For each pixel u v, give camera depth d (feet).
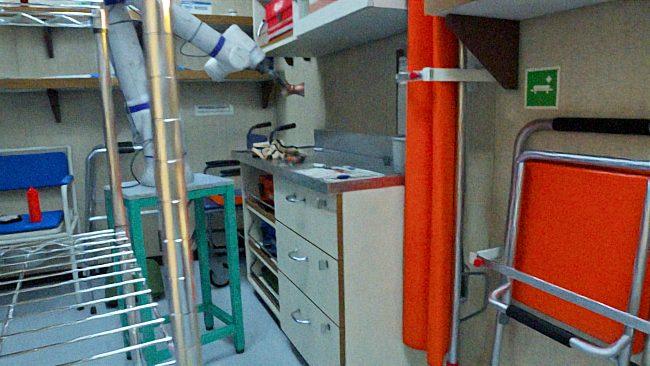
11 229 6.899
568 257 3.403
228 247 5.802
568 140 3.583
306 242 4.955
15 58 7.955
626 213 2.981
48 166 8.189
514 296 3.910
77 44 8.363
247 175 7.723
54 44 8.196
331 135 7.525
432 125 4.126
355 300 4.390
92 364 5.826
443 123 3.843
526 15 3.646
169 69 0.857
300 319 5.405
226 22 8.810
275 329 6.733
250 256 7.968
